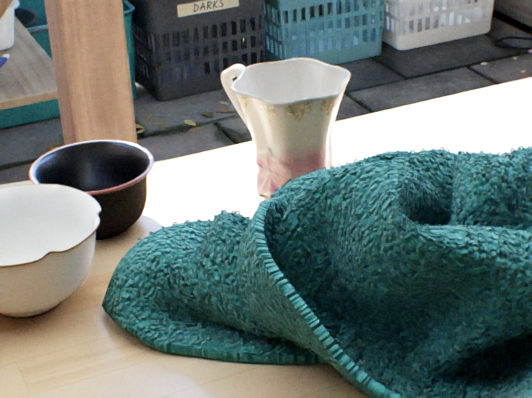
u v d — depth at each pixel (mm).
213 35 3622
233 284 536
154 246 567
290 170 668
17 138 3074
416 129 763
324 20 3353
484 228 489
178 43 3522
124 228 646
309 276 523
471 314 489
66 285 564
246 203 681
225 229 546
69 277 563
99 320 576
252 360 536
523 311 480
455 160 561
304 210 516
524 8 3657
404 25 3710
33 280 550
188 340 547
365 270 499
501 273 476
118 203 632
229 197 689
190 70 3444
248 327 536
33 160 2948
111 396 520
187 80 3254
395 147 740
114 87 1643
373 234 490
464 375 509
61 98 1686
